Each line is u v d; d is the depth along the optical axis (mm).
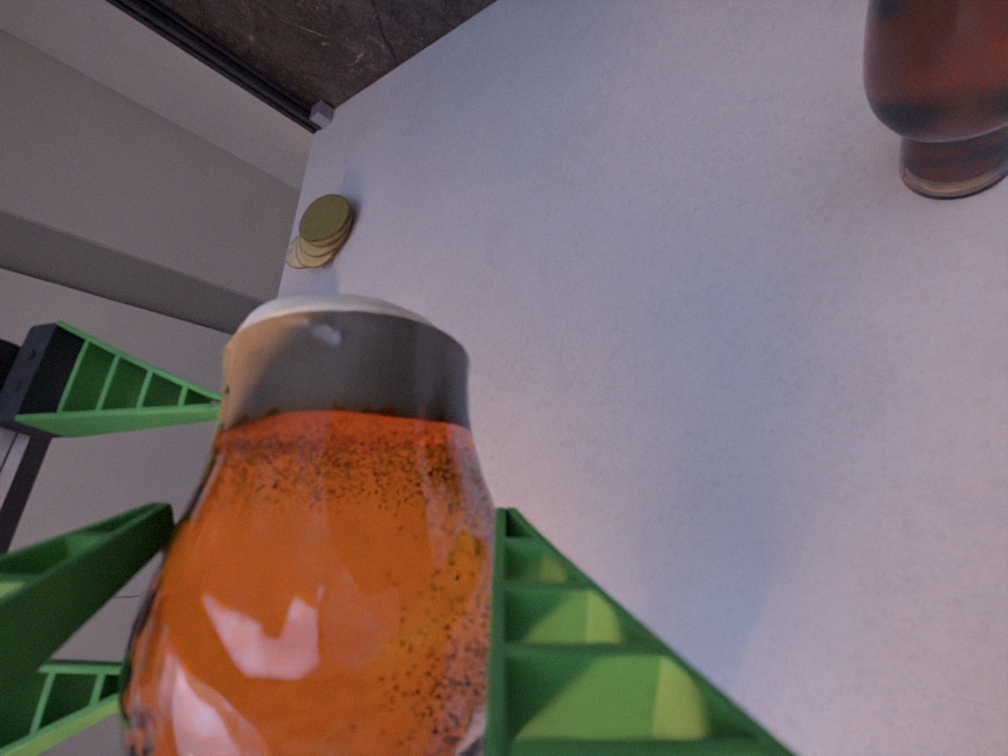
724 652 321
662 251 417
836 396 316
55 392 176
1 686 70
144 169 999
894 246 316
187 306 1048
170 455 993
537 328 480
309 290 782
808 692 289
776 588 312
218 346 1073
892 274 313
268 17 715
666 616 347
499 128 588
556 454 434
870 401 304
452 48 694
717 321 375
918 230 310
